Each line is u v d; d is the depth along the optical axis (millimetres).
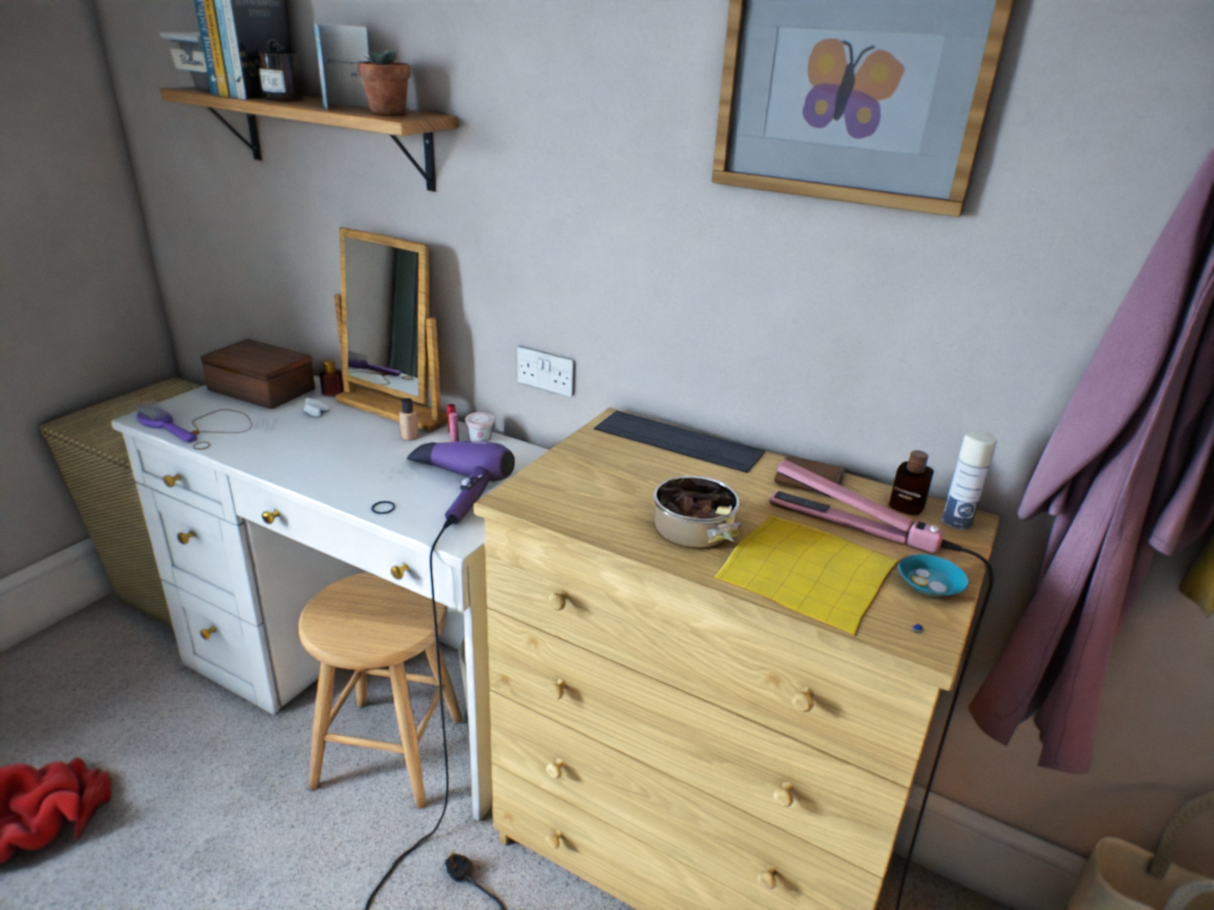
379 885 1760
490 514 1408
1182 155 1161
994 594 1547
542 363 1849
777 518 1414
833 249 1443
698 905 1563
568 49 1540
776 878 1427
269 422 1977
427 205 1847
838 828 1311
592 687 1471
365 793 1963
